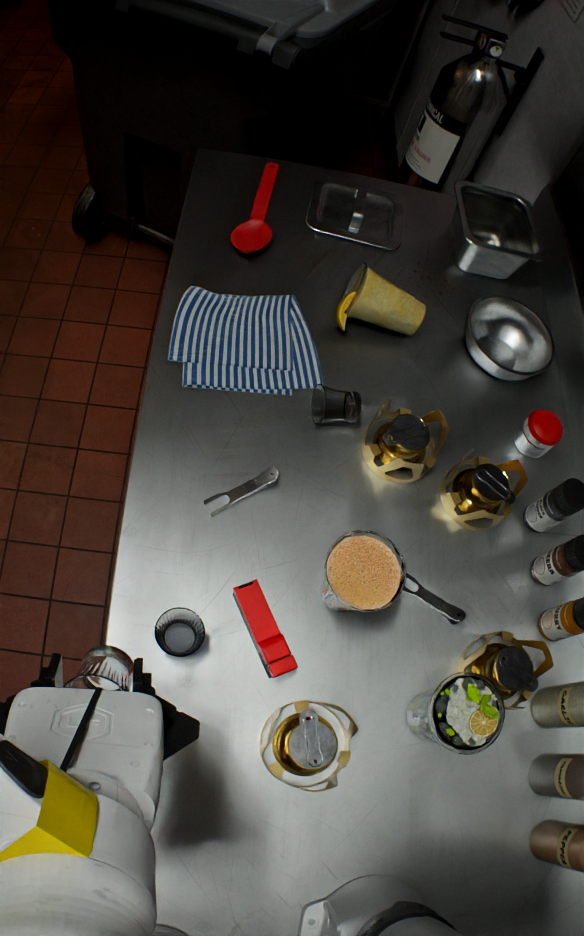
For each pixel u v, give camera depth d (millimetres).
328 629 784
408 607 815
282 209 1039
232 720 720
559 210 1054
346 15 1088
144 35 1168
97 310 1930
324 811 698
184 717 412
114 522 1691
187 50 1175
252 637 753
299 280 982
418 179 1448
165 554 779
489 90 1174
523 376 938
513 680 743
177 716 412
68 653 1539
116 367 1867
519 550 879
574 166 1010
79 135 2229
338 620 791
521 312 989
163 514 797
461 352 993
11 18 2526
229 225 1001
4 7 2565
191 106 1323
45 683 411
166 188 1740
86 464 1736
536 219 1124
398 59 2066
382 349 962
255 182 1054
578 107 987
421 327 995
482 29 1076
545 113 1116
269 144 1411
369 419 909
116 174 1663
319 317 961
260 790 695
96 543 1660
